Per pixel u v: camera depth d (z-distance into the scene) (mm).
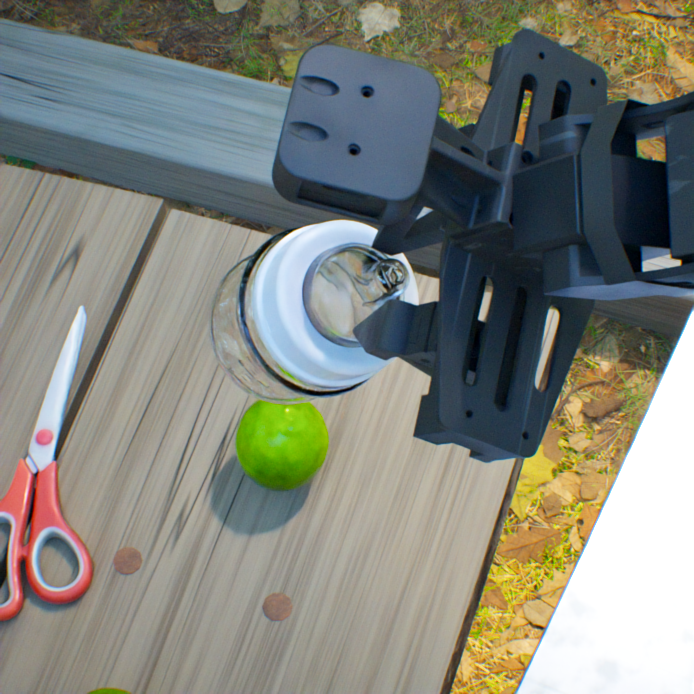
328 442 1042
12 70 2118
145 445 1084
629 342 1995
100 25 2260
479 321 639
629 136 573
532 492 1906
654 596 1132
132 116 2074
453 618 1020
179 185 2086
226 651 1016
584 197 544
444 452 1073
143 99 2086
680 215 534
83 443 1087
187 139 2053
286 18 2250
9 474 1078
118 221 1167
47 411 1090
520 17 2234
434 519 1051
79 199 1178
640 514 1162
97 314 1133
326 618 1023
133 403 1099
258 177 2022
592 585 1138
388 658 1009
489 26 2229
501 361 609
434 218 701
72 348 1113
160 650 1017
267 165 2029
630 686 1103
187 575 1040
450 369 597
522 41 632
